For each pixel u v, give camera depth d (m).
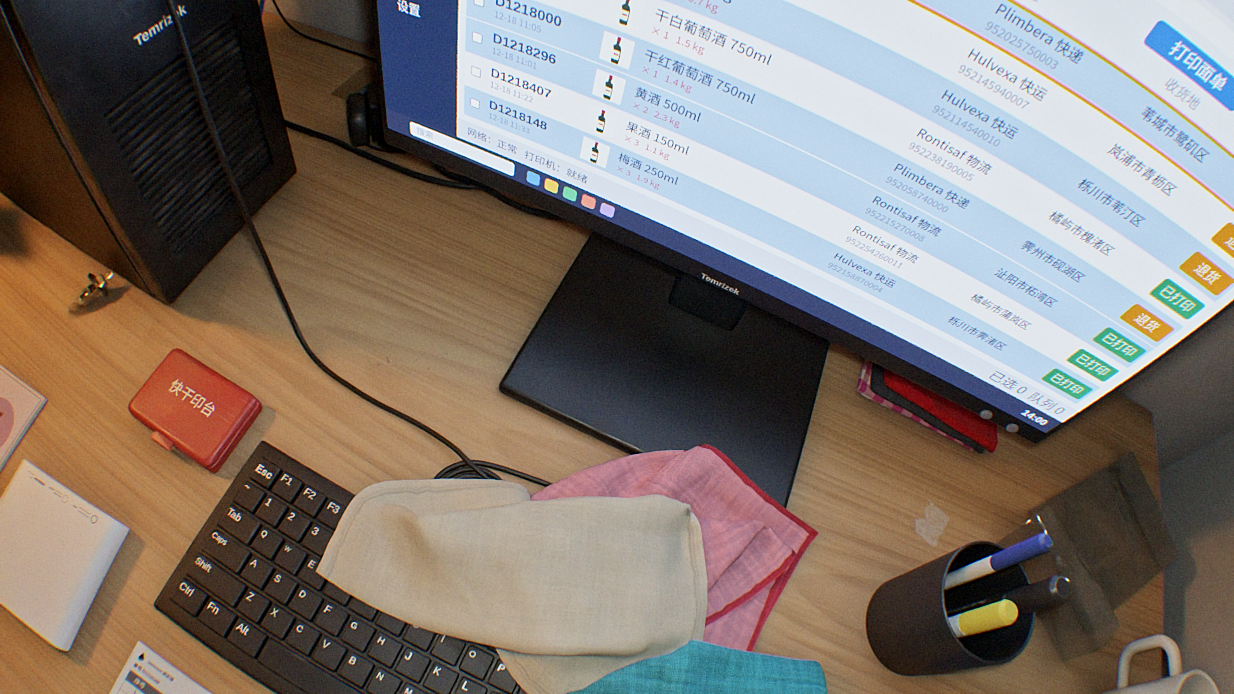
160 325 0.435
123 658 0.309
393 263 0.506
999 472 0.507
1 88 0.277
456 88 0.377
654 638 0.353
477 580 0.352
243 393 0.407
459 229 0.537
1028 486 0.505
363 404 0.438
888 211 0.323
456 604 0.349
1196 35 0.181
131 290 0.444
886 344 0.400
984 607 0.320
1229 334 0.474
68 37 0.251
